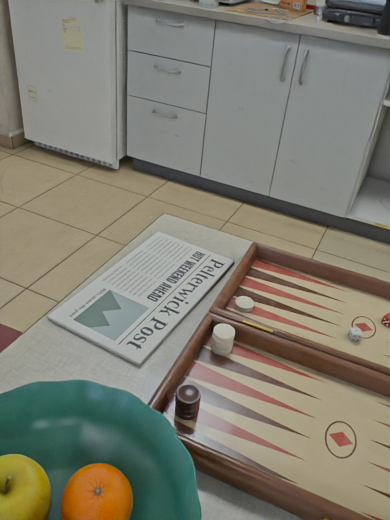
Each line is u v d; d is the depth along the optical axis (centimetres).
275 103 217.0
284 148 225.6
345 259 218.7
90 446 46.9
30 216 225.1
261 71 212.7
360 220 229.0
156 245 79.1
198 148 245.7
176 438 42.2
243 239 84.5
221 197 258.6
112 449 46.6
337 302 70.7
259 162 234.7
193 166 252.3
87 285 70.1
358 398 56.0
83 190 251.1
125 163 283.8
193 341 58.0
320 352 58.4
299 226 240.1
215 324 62.2
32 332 61.3
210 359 59.0
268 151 229.8
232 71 218.3
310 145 219.5
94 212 233.4
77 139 264.6
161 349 60.8
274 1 248.1
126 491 40.7
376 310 69.9
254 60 211.6
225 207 249.6
